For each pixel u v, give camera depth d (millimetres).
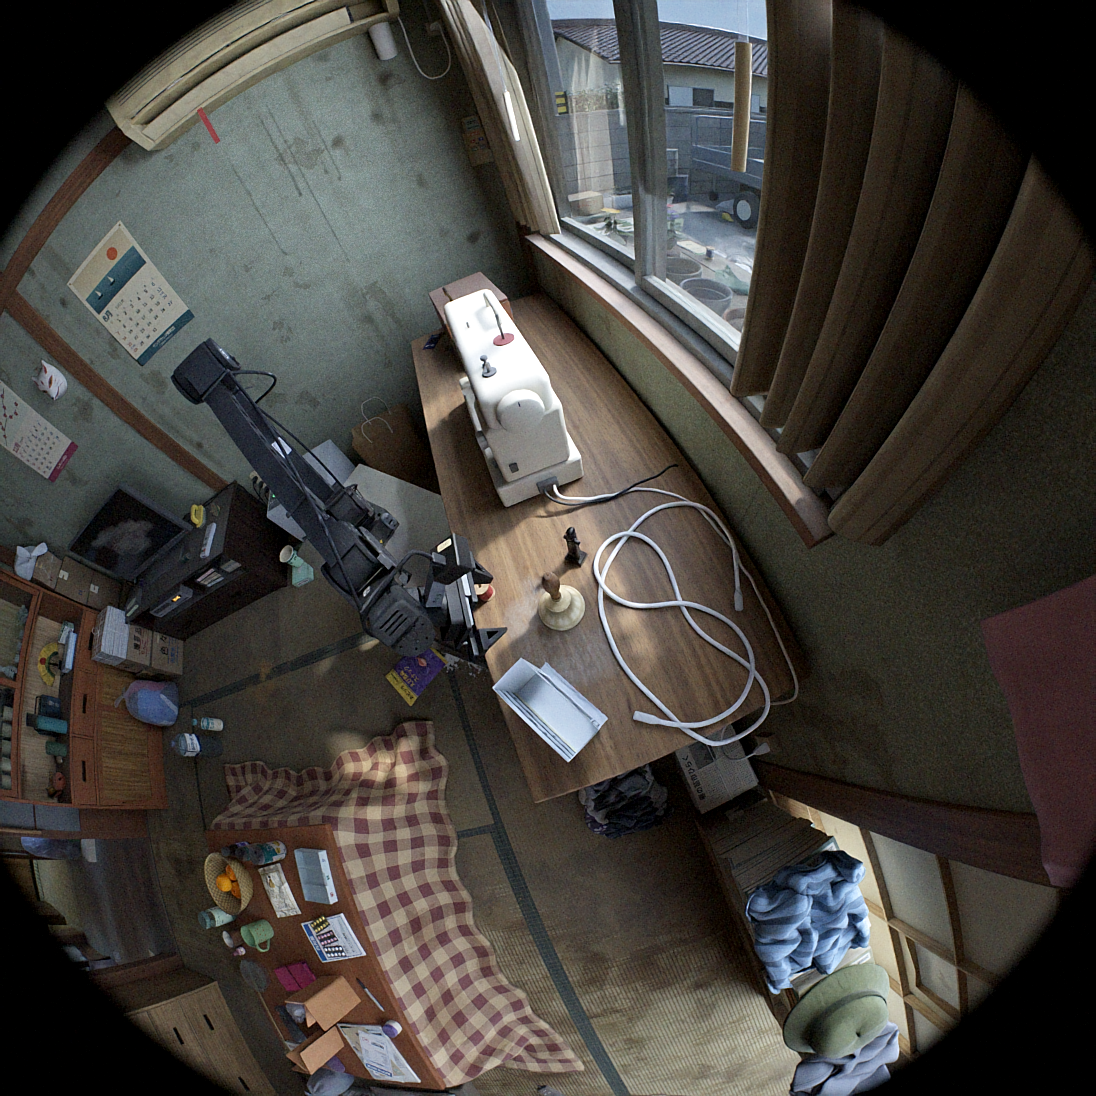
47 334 424
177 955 699
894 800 327
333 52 328
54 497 855
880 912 365
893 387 204
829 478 328
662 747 514
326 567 400
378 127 596
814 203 179
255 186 581
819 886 395
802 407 303
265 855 684
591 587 649
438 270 1114
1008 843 120
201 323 842
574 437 801
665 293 559
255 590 1585
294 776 1214
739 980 646
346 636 1490
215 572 1396
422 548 800
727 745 949
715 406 489
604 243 708
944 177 60
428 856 1016
